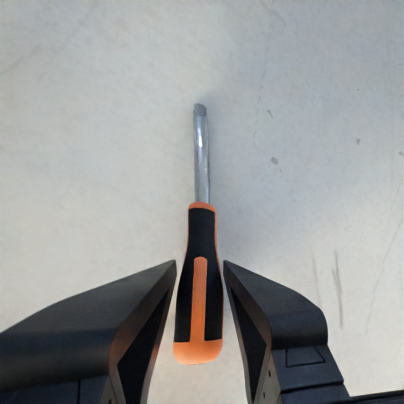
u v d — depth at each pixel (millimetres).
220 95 157
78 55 135
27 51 129
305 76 179
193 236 131
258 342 111
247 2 168
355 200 188
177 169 145
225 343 147
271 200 164
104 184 133
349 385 175
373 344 185
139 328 82
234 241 153
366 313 185
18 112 125
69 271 126
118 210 134
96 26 139
